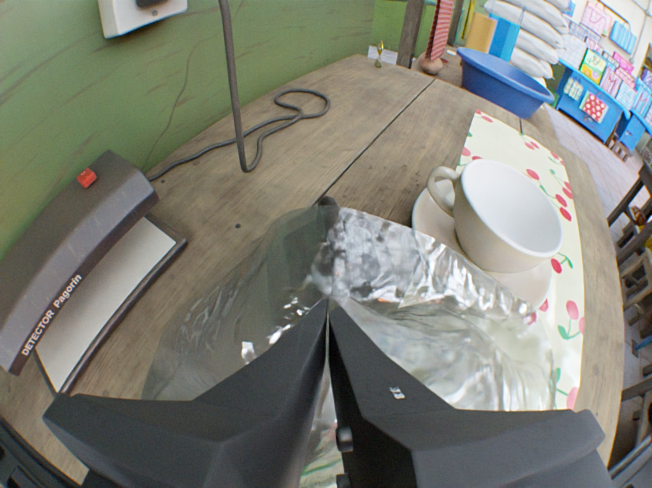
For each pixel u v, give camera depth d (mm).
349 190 271
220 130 328
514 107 613
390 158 308
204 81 285
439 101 429
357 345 64
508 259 168
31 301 106
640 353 921
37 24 67
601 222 294
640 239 991
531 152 368
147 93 225
